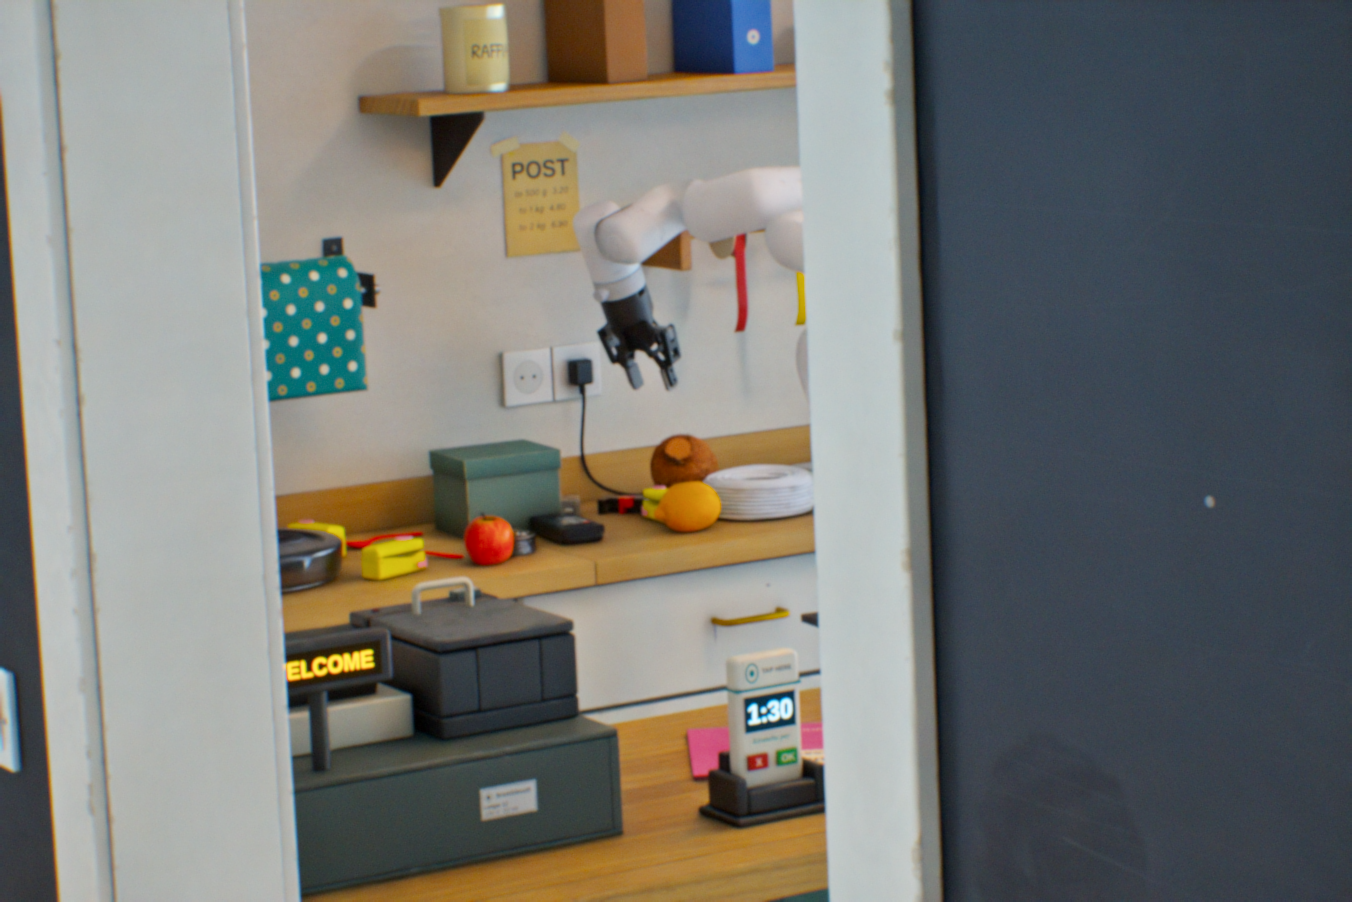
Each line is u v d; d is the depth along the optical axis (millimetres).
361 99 5400
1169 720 1719
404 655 3582
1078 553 1766
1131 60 1685
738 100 5744
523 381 5596
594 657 5197
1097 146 1715
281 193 5367
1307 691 1629
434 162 5477
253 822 3020
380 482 5486
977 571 1843
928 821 1892
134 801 2964
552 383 5627
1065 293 1750
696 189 5188
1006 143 1778
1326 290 1585
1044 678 1803
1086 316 1738
